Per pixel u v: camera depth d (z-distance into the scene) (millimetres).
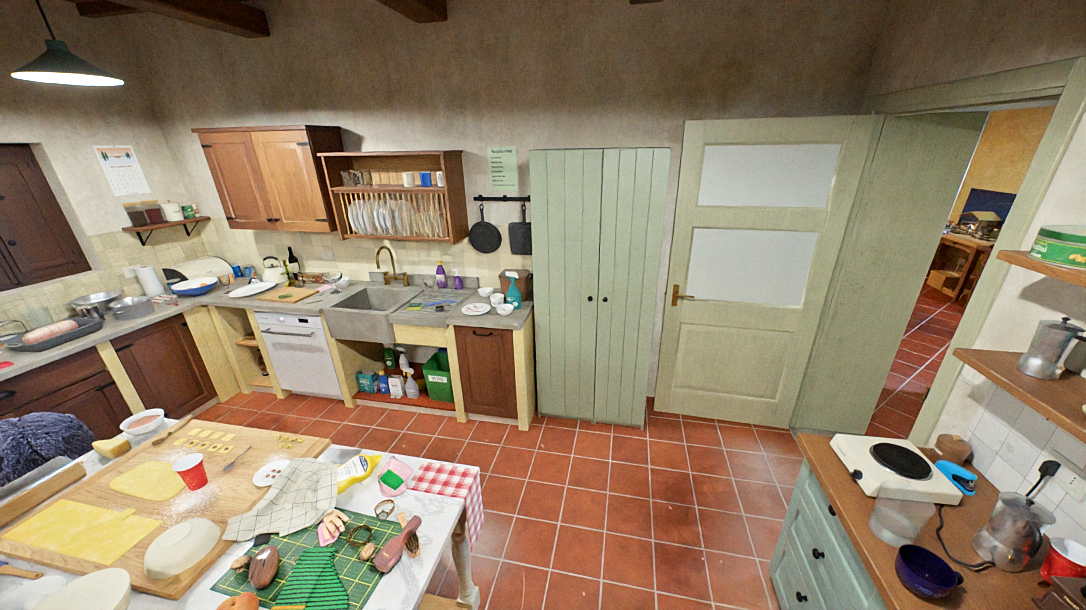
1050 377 1033
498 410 2811
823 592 1340
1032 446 1159
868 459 1302
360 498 1315
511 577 1880
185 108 3052
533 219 2354
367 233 2894
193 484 1315
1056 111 1147
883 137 2046
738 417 2854
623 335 2532
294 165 2673
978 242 4652
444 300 2898
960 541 1096
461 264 3072
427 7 2200
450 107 2632
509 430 2844
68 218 2750
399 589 1043
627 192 2180
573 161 2175
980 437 1325
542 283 2507
